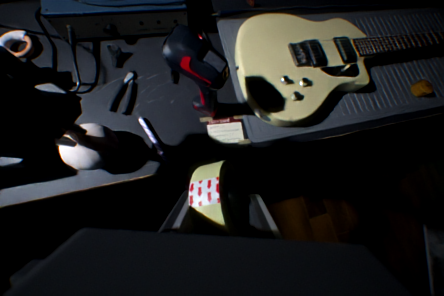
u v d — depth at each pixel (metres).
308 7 0.580
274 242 0.052
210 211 0.090
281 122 0.430
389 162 1.423
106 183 0.376
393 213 1.320
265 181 1.247
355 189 1.325
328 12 0.595
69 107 0.228
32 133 0.206
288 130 0.461
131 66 0.450
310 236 1.196
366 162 1.395
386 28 0.607
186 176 1.095
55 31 0.445
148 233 0.053
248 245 0.050
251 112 0.459
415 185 1.404
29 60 0.392
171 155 0.409
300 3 0.588
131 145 0.402
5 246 0.963
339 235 1.225
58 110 0.218
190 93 0.454
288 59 0.462
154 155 0.403
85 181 0.371
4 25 0.431
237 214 0.119
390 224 1.295
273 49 0.463
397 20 0.625
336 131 0.485
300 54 0.468
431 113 0.547
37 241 0.987
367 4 0.632
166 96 0.443
